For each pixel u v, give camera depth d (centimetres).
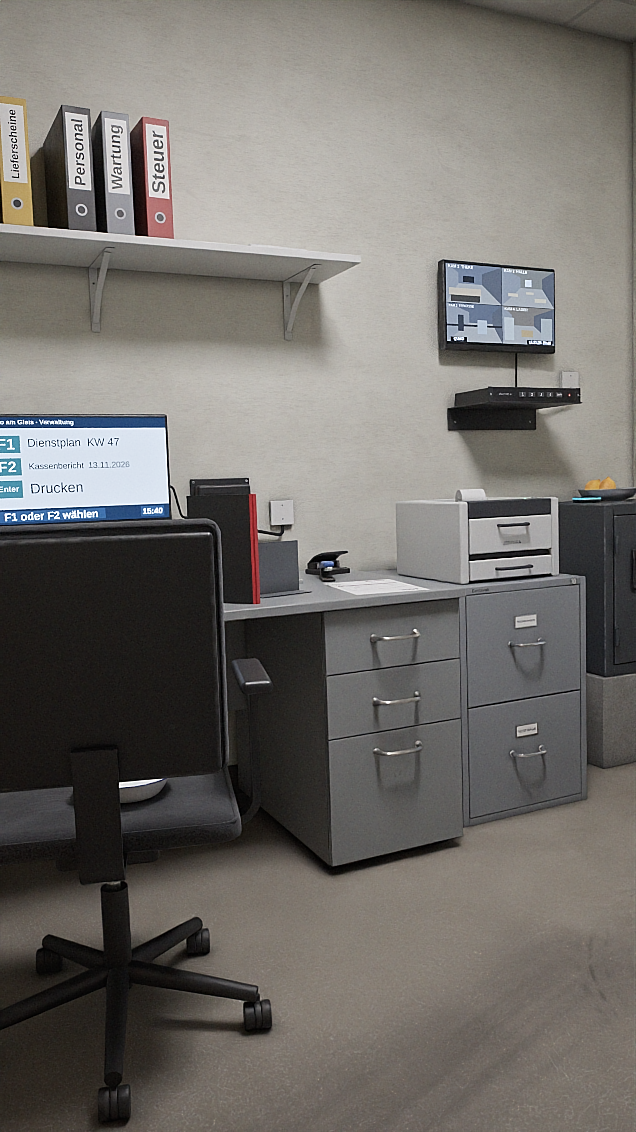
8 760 138.7
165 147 242.9
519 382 335.3
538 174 332.6
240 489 284.6
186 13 272.3
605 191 346.8
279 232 290.0
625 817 265.0
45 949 190.6
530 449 339.6
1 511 245.8
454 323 313.0
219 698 146.2
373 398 309.0
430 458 320.6
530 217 332.4
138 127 242.9
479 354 326.7
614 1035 162.7
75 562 135.5
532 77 328.6
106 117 235.6
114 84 264.5
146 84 268.6
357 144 299.9
